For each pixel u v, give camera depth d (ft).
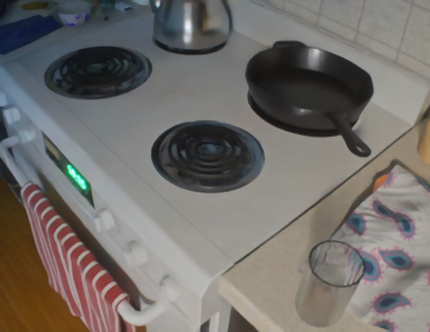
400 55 2.991
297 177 2.418
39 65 3.224
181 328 2.265
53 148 2.704
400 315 1.704
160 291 2.015
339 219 2.197
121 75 3.062
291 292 1.865
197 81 3.119
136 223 2.200
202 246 2.039
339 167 2.499
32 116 2.862
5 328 4.713
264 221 2.167
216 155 2.455
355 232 2.056
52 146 2.704
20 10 4.057
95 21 3.855
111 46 3.388
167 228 2.109
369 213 2.147
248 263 1.974
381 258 1.981
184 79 3.132
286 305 1.816
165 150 2.603
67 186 2.834
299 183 2.383
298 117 2.620
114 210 2.306
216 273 1.929
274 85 3.019
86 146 2.534
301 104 2.860
